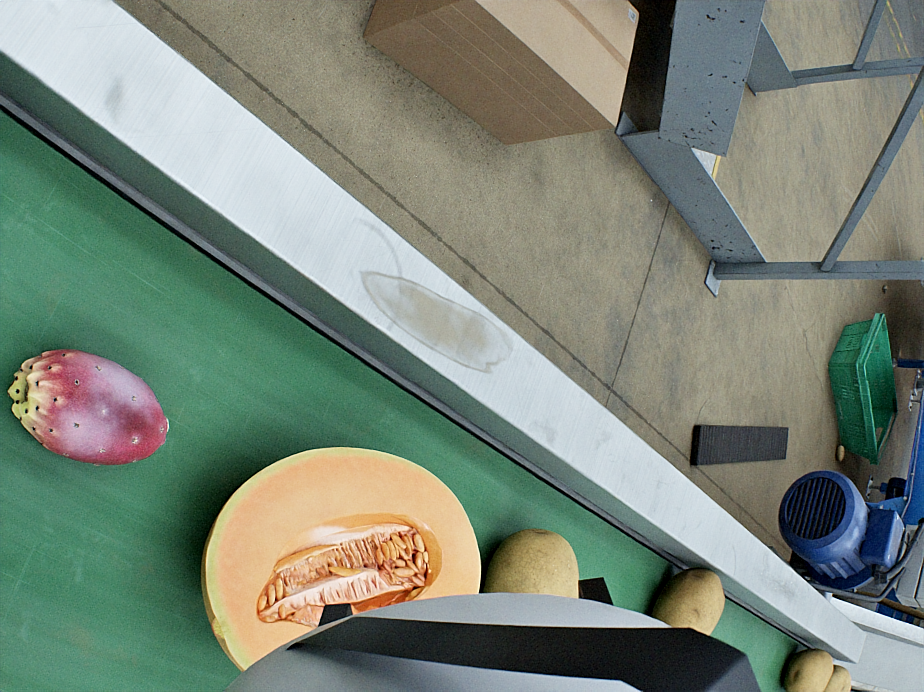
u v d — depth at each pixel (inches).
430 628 3.04
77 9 13.18
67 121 14.07
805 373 125.67
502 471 24.86
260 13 53.99
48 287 15.04
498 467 24.73
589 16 61.36
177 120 14.92
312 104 57.70
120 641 16.18
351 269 18.13
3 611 14.24
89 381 13.91
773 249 114.80
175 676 17.14
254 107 54.26
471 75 62.20
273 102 55.33
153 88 14.49
